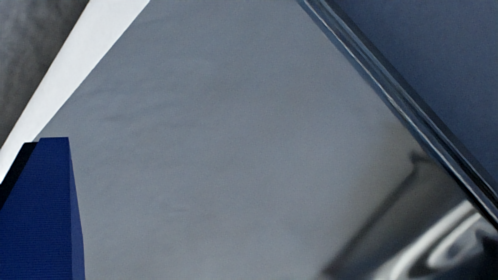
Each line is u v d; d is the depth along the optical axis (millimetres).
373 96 302
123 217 350
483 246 283
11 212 87
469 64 338
